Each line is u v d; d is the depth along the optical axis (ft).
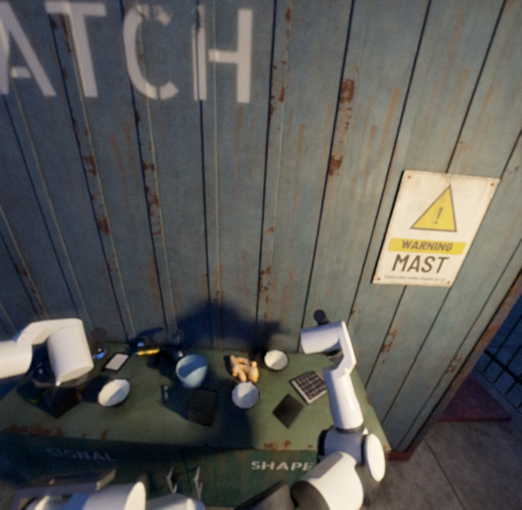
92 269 2.790
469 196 2.343
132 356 3.073
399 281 2.798
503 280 2.799
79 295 2.935
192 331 3.203
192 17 1.776
